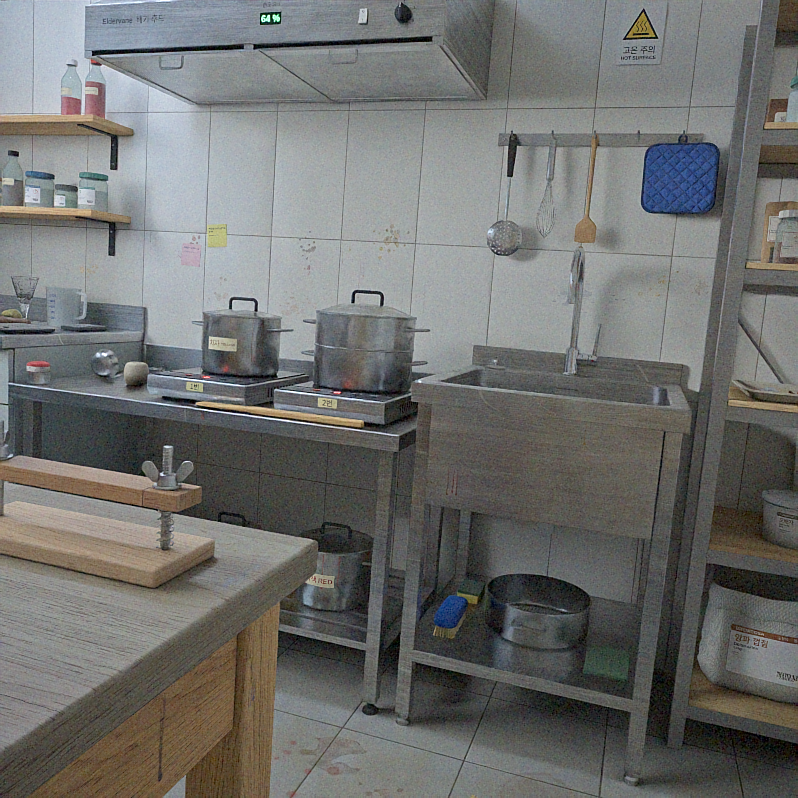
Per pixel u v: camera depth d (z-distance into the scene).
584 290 2.152
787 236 1.681
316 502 2.499
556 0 2.100
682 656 1.775
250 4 1.860
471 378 2.095
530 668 1.734
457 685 2.025
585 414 1.577
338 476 2.463
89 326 2.466
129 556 0.589
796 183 1.954
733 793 1.647
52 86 2.677
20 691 0.417
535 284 2.196
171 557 0.593
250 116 2.438
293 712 1.838
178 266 2.581
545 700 1.981
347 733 1.766
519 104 2.160
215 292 2.544
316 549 0.705
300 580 0.677
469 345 2.278
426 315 2.312
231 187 2.486
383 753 1.700
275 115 2.409
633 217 2.091
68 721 0.403
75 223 2.703
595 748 1.779
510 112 2.171
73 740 0.409
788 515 1.730
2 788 0.363
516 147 2.136
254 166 2.451
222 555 0.650
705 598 2.129
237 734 0.661
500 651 1.809
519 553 2.291
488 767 1.678
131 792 0.525
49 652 0.462
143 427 2.598
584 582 2.236
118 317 2.661
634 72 2.053
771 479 2.043
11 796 0.369
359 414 1.805
